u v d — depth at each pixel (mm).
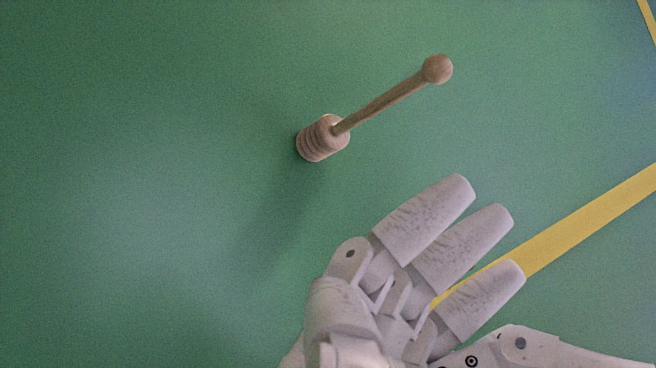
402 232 149
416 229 149
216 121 283
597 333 409
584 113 474
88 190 241
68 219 234
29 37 243
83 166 242
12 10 242
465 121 387
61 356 220
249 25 308
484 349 163
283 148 300
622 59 536
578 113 469
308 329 99
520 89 432
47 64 245
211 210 269
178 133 270
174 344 244
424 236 151
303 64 322
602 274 430
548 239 405
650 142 525
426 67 222
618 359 155
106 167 247
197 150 273
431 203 150
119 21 268
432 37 391
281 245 285
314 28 334
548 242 404
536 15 472
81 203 238
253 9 313
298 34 326
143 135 260
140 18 274
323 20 339
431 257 162
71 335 223
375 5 367
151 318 242
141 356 236
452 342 172
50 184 233
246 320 265
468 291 171
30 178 230
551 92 455
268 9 318
